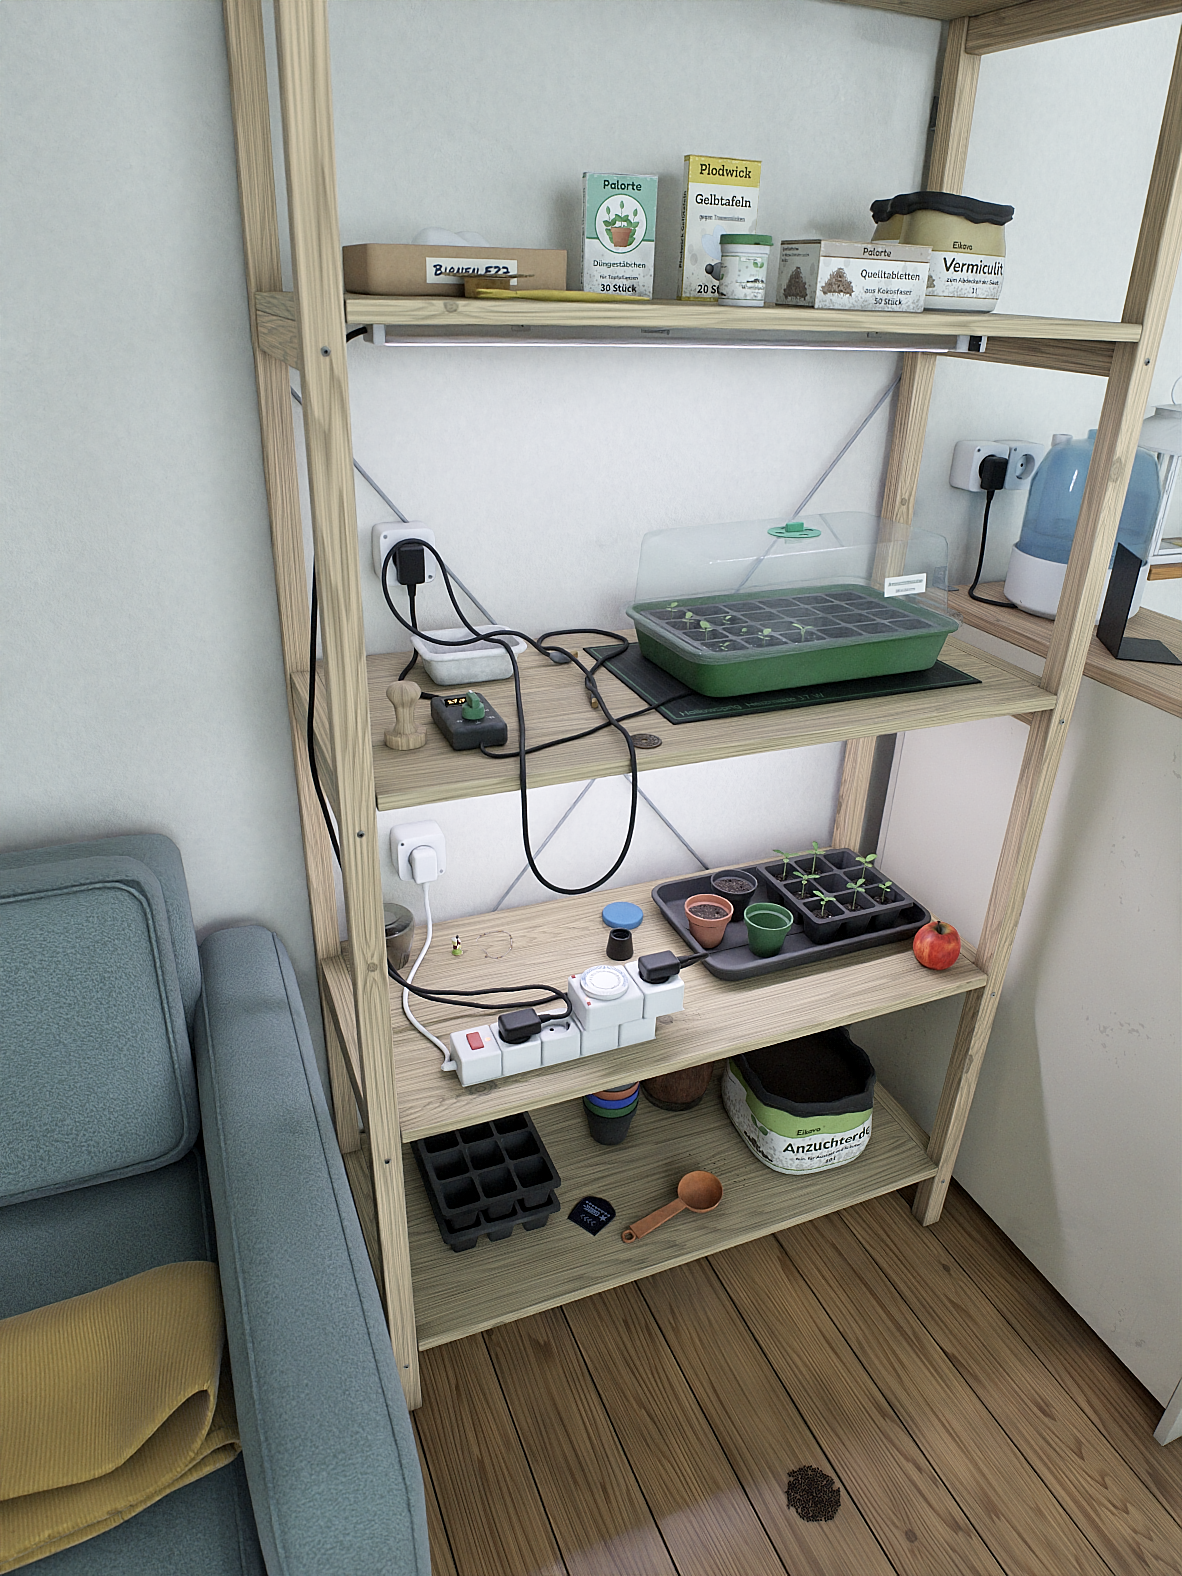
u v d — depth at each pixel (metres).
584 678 1.272
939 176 1.318
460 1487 1.298
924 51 1.283
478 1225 1.463
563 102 1.155
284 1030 1.200
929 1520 1.272
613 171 1.208
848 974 1.456
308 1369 0.820
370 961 1.049
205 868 1.388
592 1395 1.417
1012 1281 1.598
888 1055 1.842
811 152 1.286
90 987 1.100
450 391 1.246
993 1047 1.579
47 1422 0.878
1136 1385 1.439
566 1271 1.440
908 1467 1.333
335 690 0.913
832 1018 1.368
